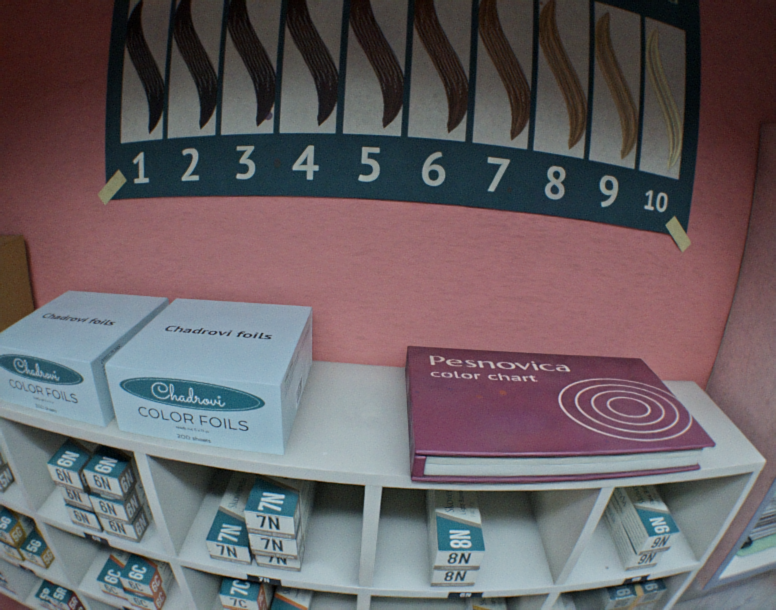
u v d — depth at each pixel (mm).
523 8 349
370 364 494
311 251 452
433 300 464
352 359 492
